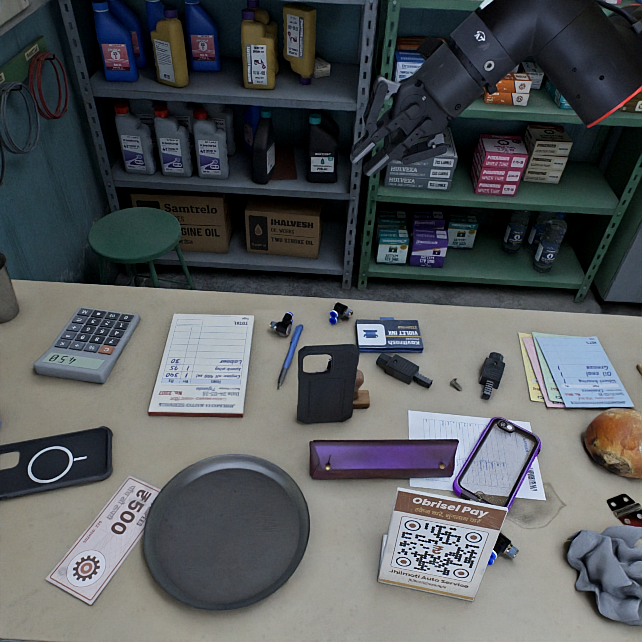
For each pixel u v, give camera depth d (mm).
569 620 647
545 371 912
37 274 1767
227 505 730
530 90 2020
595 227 2454
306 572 674
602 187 2223
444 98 668
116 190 2370
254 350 929
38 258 1768
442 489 759
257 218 2306
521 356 942
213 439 803
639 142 2138
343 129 2330
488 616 646
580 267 2442
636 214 2129
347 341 952
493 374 885
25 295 1004
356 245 2666
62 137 1876
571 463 796
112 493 738
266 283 2444
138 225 1941
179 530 704
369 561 687
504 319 1005
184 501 732
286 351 930
